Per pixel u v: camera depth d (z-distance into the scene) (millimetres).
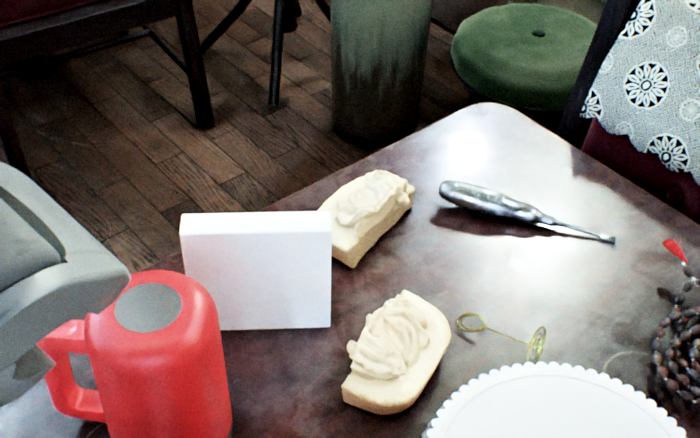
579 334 818
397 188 880
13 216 328
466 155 1013
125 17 1846
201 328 617
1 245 312
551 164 1005
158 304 625
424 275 869
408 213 936
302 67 2297
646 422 719
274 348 795
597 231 924
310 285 773
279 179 1958
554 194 966
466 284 861
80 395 714
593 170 999
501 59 1537
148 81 2227
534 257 892
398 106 1975
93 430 726
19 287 328
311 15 2497
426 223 925
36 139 2038
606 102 1018
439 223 926
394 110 1979
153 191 1915
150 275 646
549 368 757
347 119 2019
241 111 2144
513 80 1514
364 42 1850
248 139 2062
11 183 382
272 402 752
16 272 325
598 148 1056
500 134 1045
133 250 1779
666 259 896
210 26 2436
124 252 1774
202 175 1960
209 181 1946
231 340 800
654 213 948
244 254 741
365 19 1811
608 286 865
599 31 1031
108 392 629
